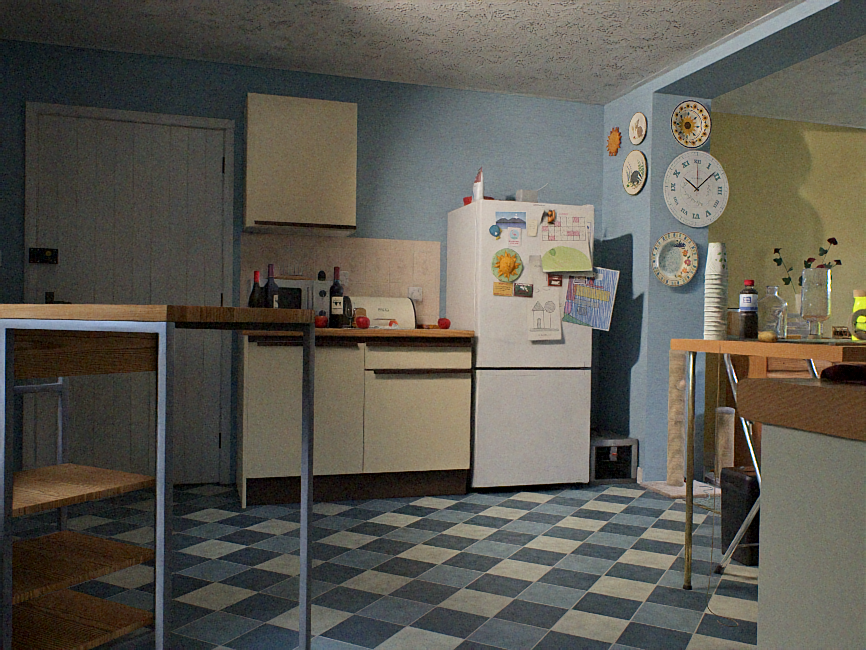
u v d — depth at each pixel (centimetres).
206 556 310.6
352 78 464.0
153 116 430.1
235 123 444.5
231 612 252.2
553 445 439.9
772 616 74.4
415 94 475.7
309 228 427.2
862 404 63.5
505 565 305.6
